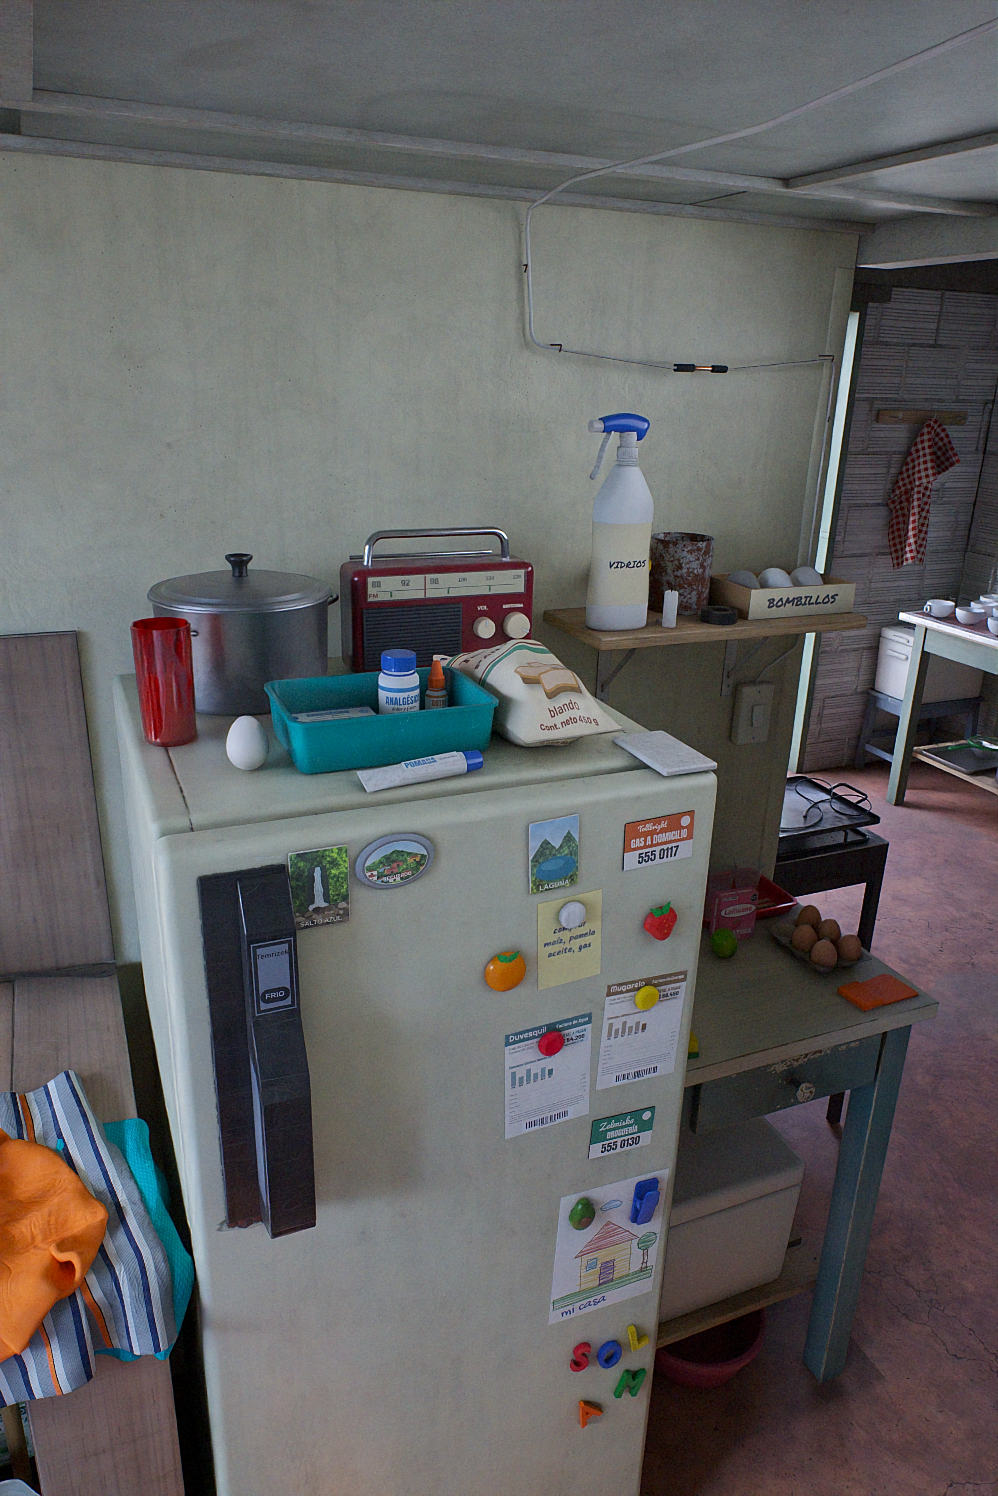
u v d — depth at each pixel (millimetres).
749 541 1790
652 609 1681
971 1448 1813
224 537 1439
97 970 1535
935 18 699
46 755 1428
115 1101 1273
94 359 1303
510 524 1601
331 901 953
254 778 1038
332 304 1391
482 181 1362
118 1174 1151
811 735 4833
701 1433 1825
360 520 1504
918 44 754
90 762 1456
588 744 1161
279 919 908
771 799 2006
